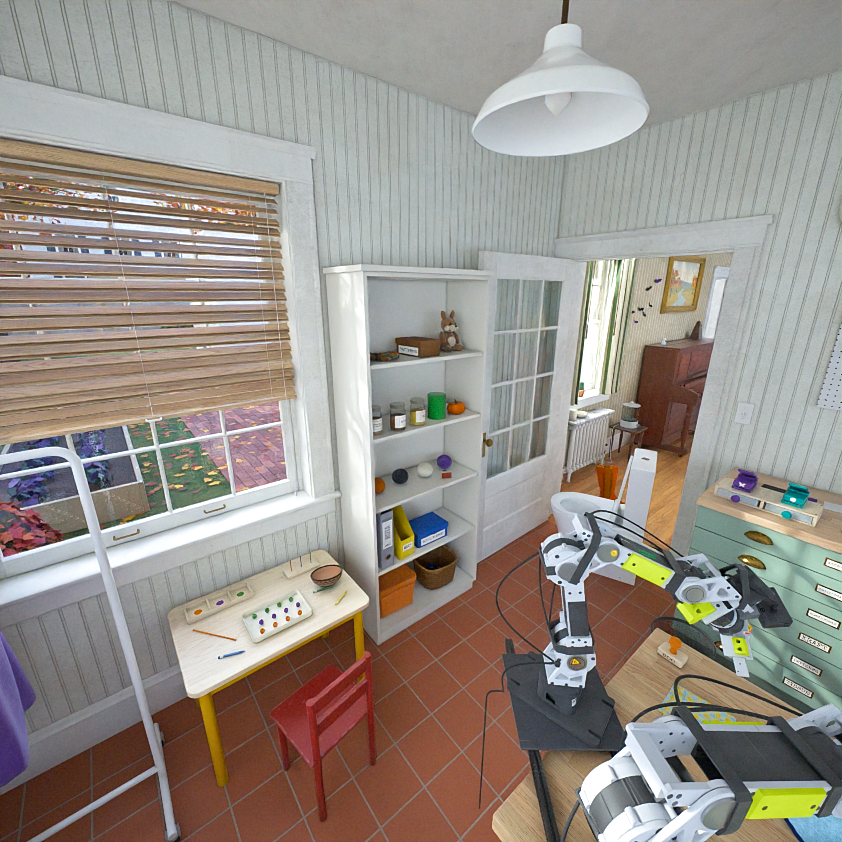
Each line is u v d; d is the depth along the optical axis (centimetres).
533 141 103.1
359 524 204.6
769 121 189.9
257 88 152.2
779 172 190.5
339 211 182.6
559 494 294.1
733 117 199.6
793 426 203.5
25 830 142.4
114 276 141.1
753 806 40.0
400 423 192.8
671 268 466.3
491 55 161.9
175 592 176.5
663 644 107.8
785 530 167.2
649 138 229.4
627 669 103.0
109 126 128.5
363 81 175.9
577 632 83.2
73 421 145.0
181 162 142.3
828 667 167.7
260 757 165.0
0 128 114.5
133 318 149.3
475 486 238.7
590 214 262.9
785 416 205.2
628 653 213.1
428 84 184.5
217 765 151.5
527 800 76.3
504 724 177.8
